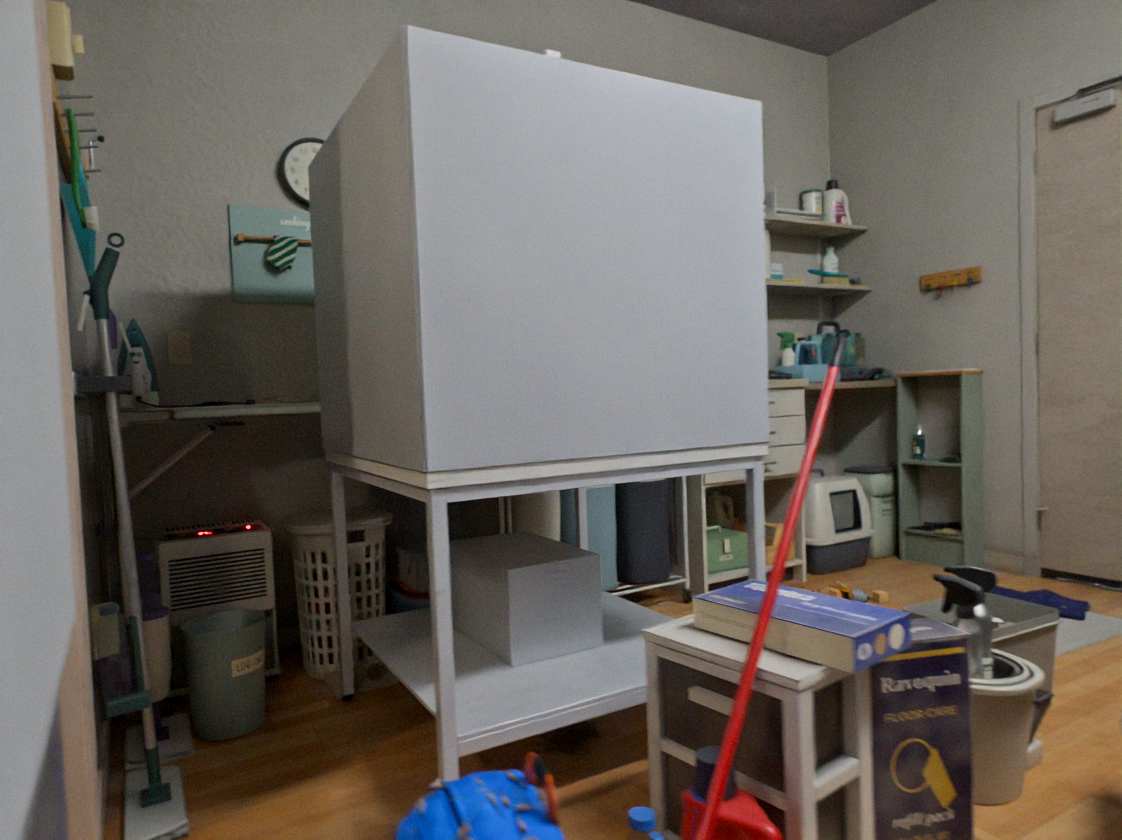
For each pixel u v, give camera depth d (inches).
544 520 109.28
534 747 74.19
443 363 55.89
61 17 56.04
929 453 146.03
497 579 73.63
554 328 60.56
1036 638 76.85
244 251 102.80
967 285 137.67
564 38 128.49
